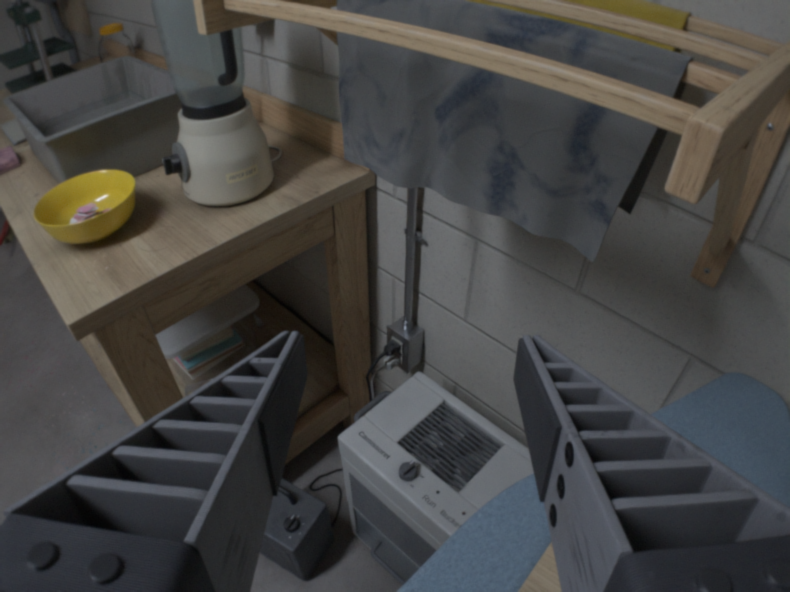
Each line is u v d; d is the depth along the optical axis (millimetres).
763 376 623
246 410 91
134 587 53
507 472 916
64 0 1850
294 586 1198
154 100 908
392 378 1384
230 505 73
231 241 821
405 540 996
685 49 366
